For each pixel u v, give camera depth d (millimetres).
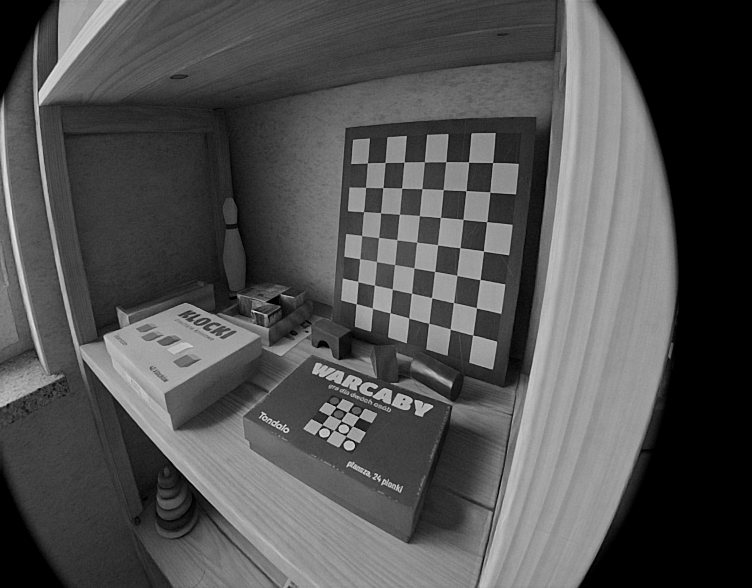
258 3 251
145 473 771
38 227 526
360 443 300
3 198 570
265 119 725
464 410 390
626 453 88
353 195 543
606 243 83
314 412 340
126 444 722
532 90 412
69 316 553
